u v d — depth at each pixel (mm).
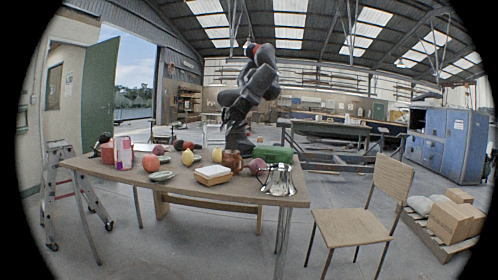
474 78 8368
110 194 2127
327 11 8099
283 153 1110
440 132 3441
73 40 1975
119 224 1572
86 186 1275
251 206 1784
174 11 8588
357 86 13787
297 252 1481
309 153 3924
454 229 1026
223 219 1951
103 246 1212
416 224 1558
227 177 820
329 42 10981
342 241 896
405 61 10926
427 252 1210
